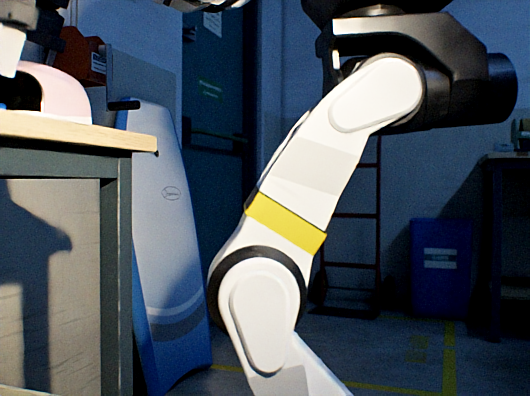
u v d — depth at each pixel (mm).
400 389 1884
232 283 710
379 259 3073
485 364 2150
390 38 856
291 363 719
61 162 737
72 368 1579
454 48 761
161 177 1924
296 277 738
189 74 2494
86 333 1641
